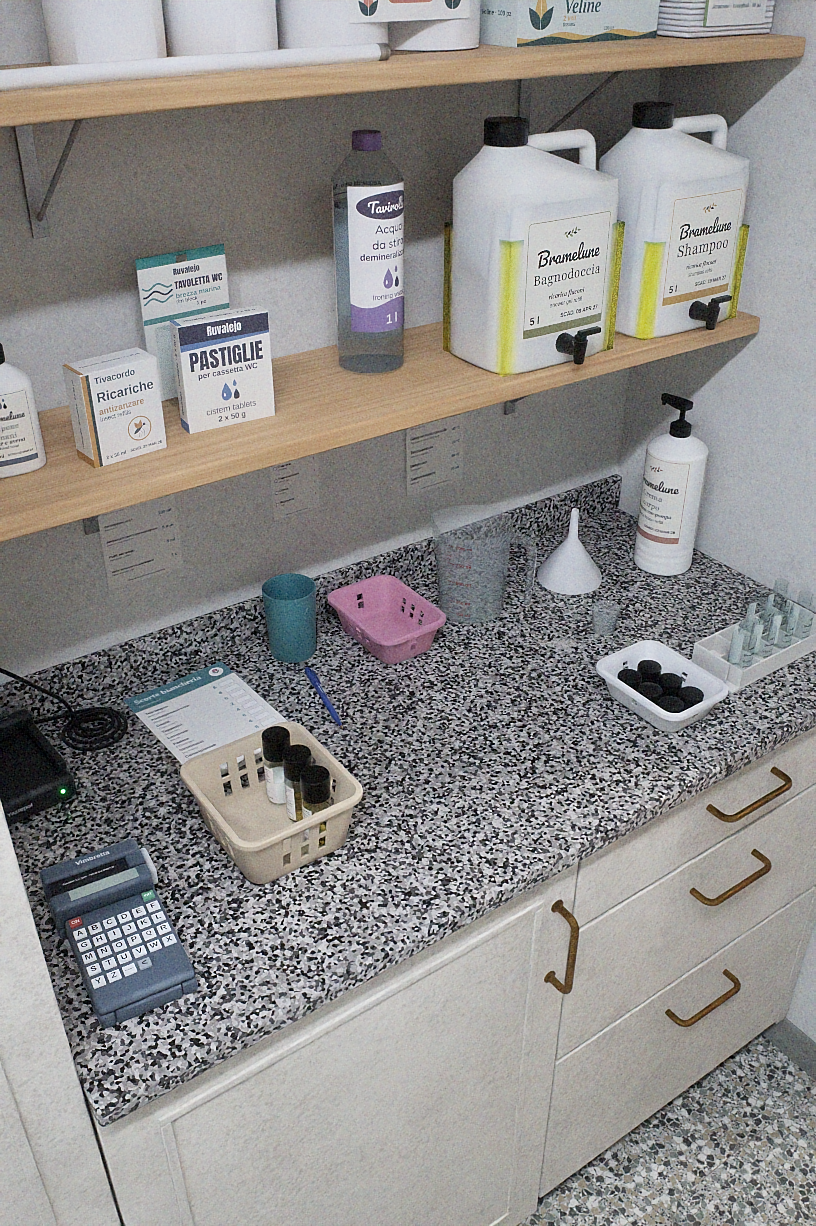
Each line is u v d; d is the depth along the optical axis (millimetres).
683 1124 1882
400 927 1111
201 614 1507
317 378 1325
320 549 1580
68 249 1182
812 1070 1949
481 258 1277
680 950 1554
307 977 1058
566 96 1476
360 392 1284
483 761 1332
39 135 1112
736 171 1393
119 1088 954
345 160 1328
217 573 1492
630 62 1200
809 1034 1935
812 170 1405
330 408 1242
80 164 1149
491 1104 1423
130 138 1167
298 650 1498
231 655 1525
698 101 1516
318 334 1416
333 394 1279
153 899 1103
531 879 1180
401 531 1658
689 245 1401
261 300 1346
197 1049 989
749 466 1649
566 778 1305
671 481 1619
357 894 1149
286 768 1191
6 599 1324
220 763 1231
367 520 1608
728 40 1281
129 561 1400
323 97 1274
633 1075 1662
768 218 1483
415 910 1130
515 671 1492
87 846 1208
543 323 1313
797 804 1566
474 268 1293
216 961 1074
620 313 1449
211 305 1251
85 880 1106
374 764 1327
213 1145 1099
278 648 1499
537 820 1244
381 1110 1263
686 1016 1680
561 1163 1653
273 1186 1201
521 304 1283
